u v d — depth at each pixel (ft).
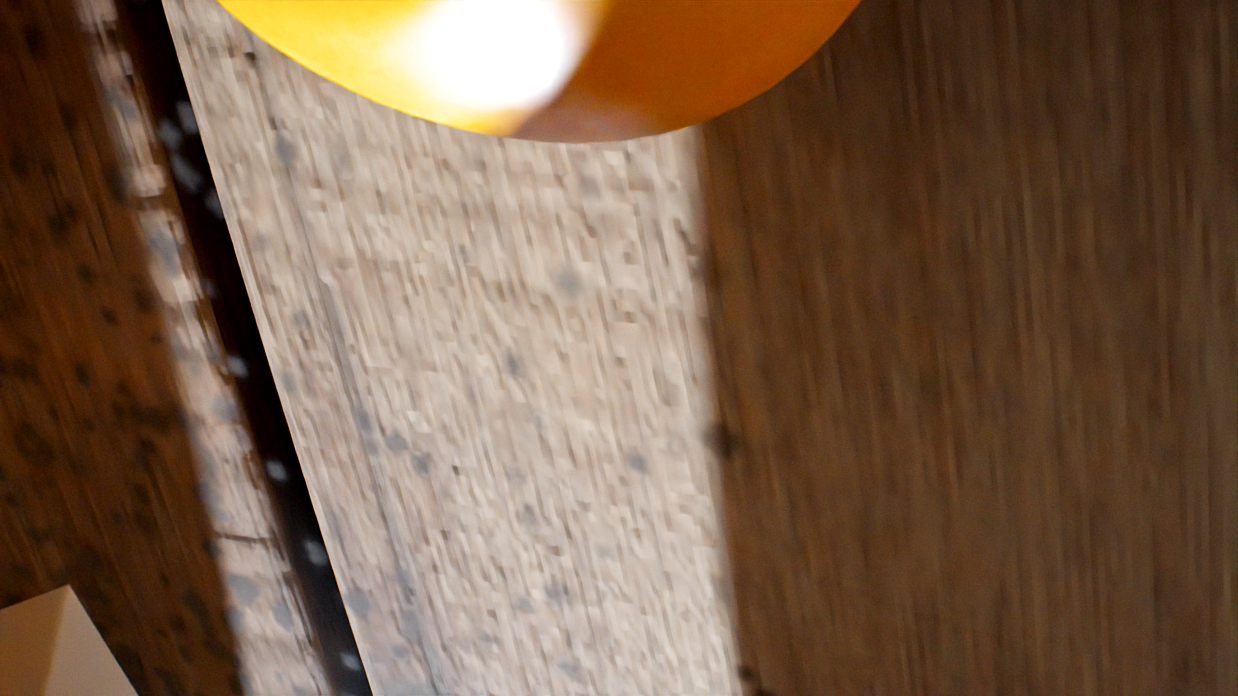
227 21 0.539
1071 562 0.512
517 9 0.301
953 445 0.509
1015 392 0.492
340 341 0.587
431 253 0.552
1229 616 0.499
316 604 0.672
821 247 0.494
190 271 0.601
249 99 0.551
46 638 0.367
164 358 0.625
